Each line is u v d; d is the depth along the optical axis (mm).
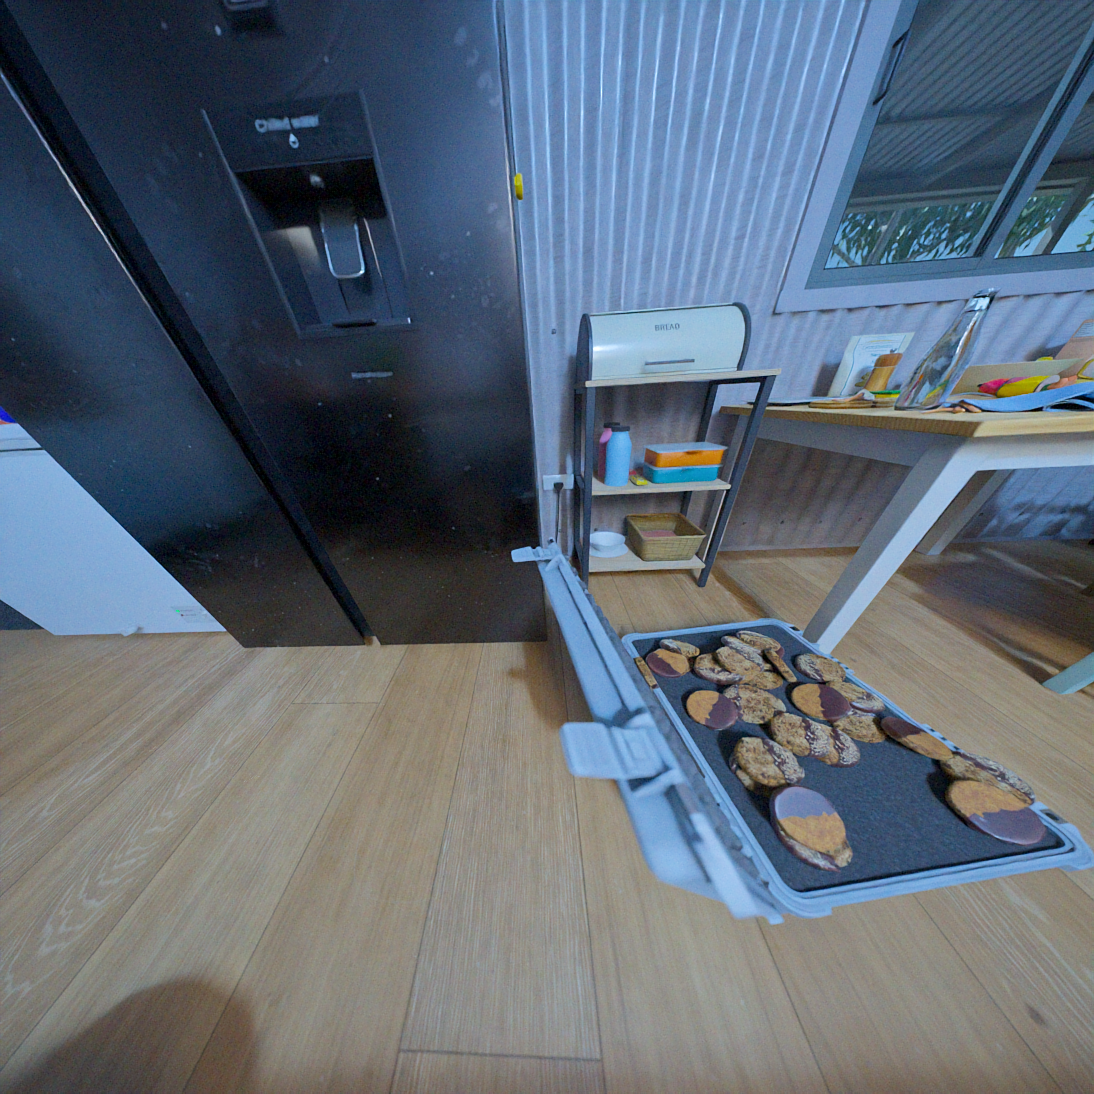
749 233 851
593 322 791
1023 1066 354
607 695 303
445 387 530
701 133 752
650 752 233
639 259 898
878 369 884
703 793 286
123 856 571
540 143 772
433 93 353
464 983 426
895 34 690
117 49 340
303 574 791
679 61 694
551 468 1263
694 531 1193
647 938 452
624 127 755
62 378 535
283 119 365
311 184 422
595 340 782
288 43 335
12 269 451
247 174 397
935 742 525
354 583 806
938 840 431
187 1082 374
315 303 524
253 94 356
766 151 767
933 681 798
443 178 390
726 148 769
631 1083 358
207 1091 368
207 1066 382
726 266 902
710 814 225
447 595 825
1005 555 1307
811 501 1338
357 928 476
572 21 670
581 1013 400
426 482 635
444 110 359
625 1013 398
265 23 328
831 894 387
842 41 679
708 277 906
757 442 1192
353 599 901
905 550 635
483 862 536
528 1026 394
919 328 966
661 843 205
